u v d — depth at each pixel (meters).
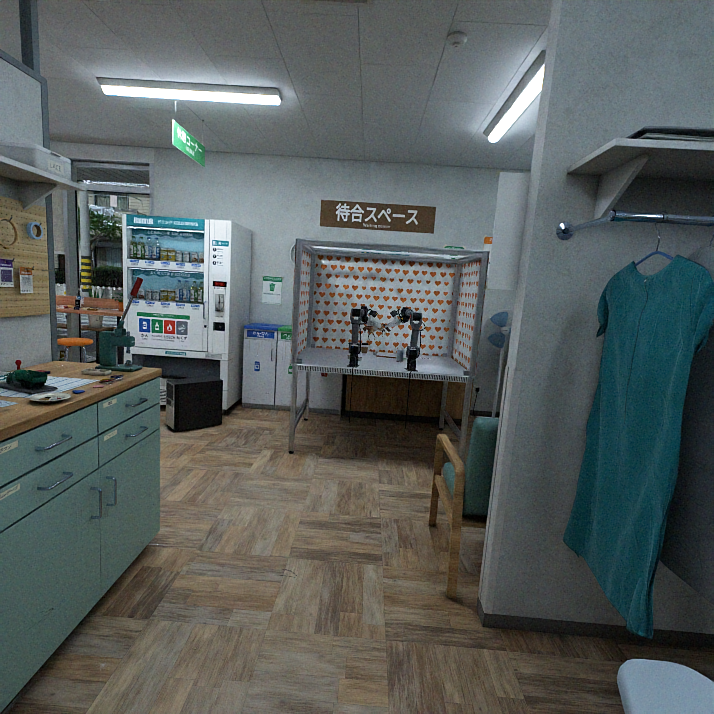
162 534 2.269
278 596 1.877
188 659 1.541
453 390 4.405
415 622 1.783
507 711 1.430
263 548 2.207
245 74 2.850
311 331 4.203
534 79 2.586
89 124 4.048
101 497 1.586
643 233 1.537
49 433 1.350
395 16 2.143
